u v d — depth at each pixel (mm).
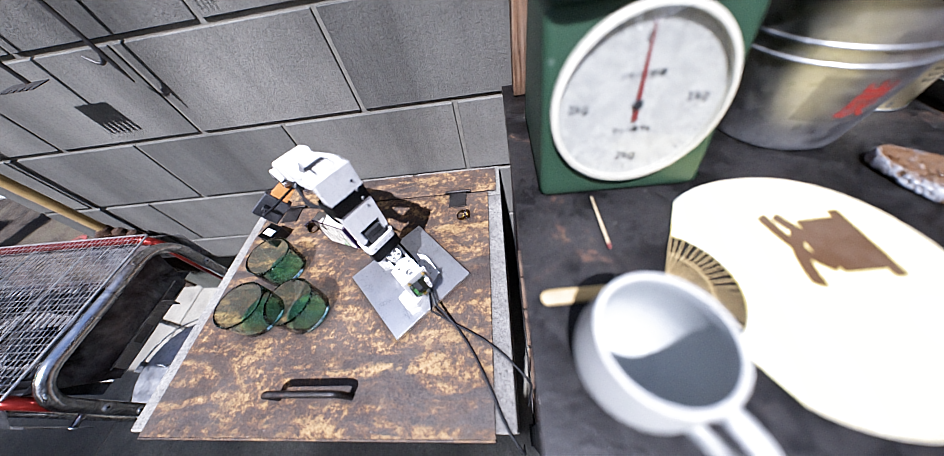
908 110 355
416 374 427
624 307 231
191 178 758
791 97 299
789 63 284
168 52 506
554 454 203
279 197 474
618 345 232
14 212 1613
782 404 202
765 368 213
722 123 372
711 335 179
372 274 538
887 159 296
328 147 673
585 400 220
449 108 591
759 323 232
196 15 465
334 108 592
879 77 260
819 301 236
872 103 284
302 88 558
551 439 208
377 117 609
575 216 328
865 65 255
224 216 891
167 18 465
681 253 282
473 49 500
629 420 170
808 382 205
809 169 322
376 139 654
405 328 464
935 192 272
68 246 600
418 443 861
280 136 649
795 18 264
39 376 421
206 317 549
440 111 597
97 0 446
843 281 243
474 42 491
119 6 452
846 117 297
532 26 297
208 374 473
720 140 370
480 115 604
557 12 231
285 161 411
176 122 621
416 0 444
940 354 204
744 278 256
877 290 235
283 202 475
